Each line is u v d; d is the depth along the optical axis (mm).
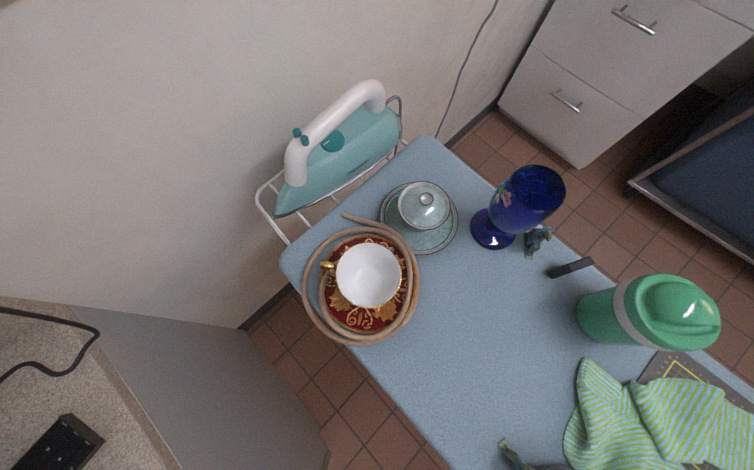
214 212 665
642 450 442
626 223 1550
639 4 1045
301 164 489
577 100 1345
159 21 374
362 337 478
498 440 460
